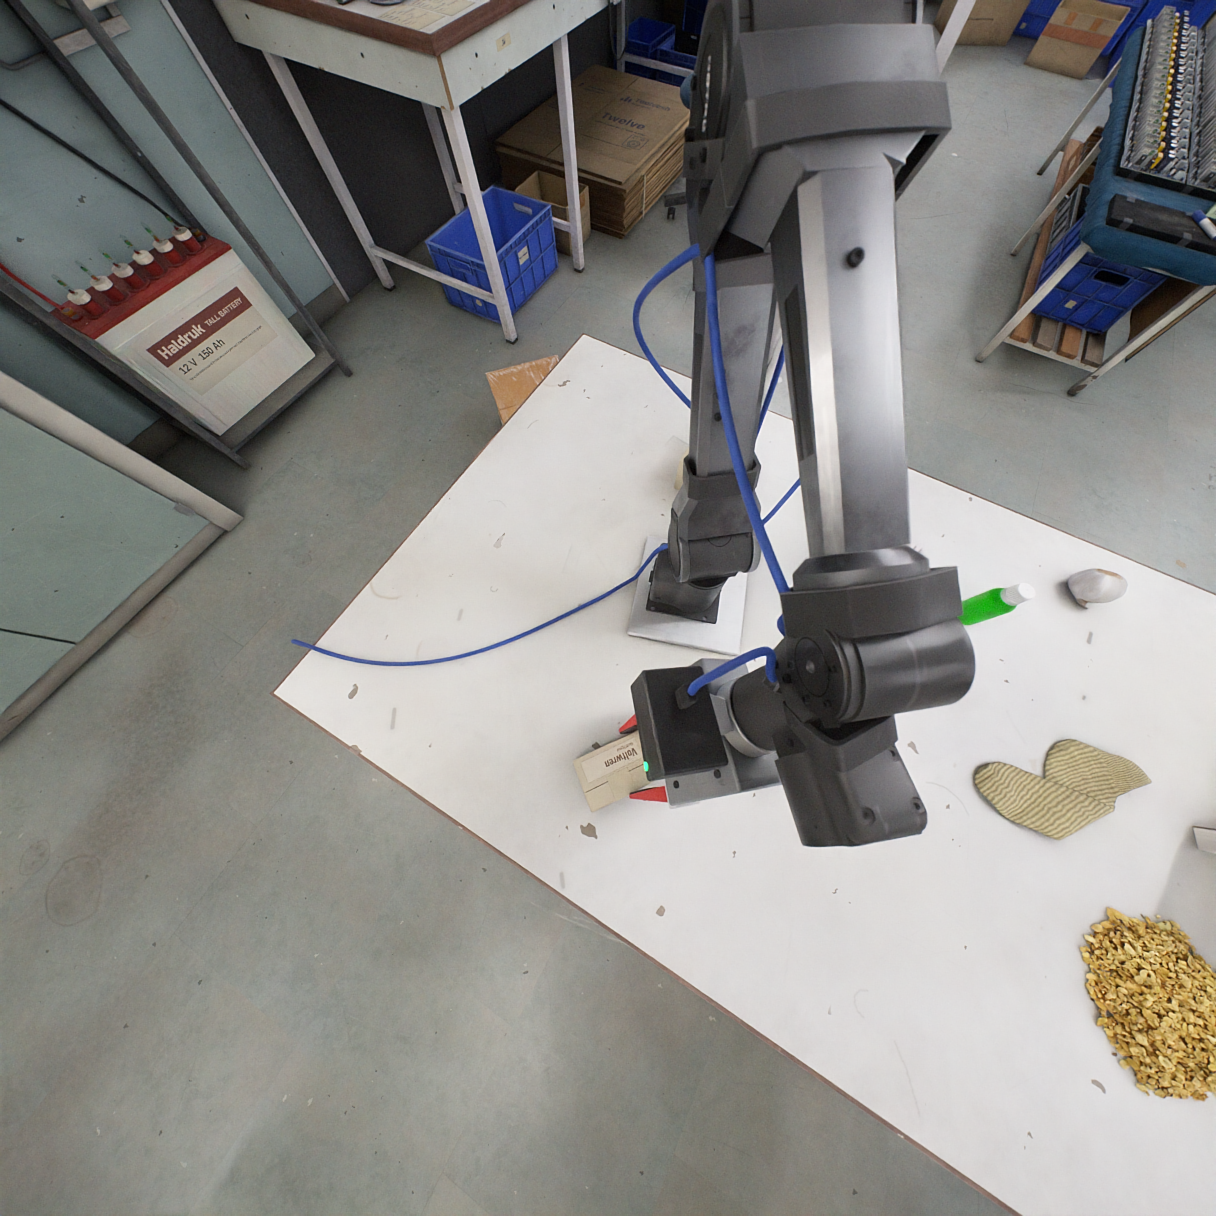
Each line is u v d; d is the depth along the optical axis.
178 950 0.984
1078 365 1.602
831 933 0.394
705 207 0.183
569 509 0.567
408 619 0.506
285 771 1.132
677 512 0.358
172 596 1.317
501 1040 0.931
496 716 0.464
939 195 2.223
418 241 2.002
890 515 0.165
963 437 1.600
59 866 1.044
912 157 0.169
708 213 0.182
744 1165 0.863
